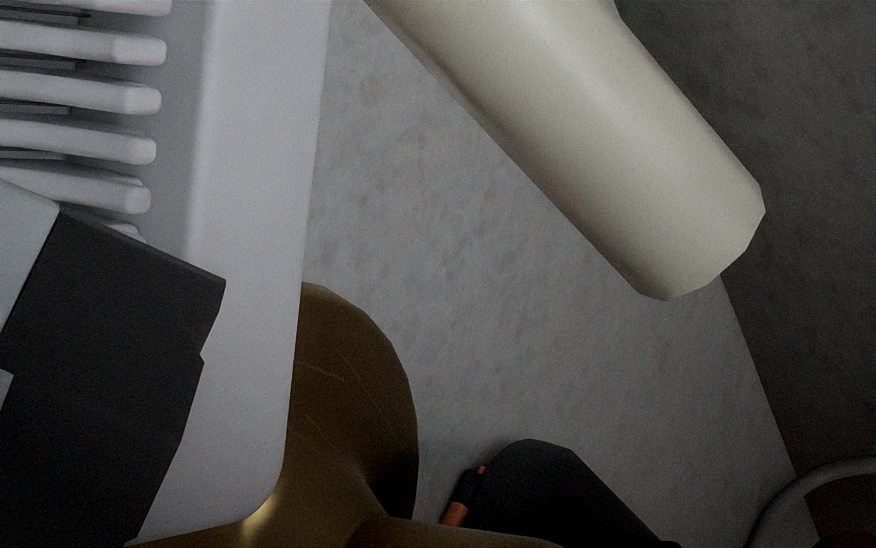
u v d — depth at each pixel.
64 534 0.071
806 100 0.392
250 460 0.207
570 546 0.312
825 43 0.374
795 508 0.489
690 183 0.082
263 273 0.206
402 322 0.315
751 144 0.416
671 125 0.082
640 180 0.081
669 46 0.405
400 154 0.310
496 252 0.339
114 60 0.186
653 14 0.400
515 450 0.335
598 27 0.080
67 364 0.070
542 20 0.078
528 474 0.328
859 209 0.412
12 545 0.072
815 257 0.437
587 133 0.080
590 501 0.334
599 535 0.312
